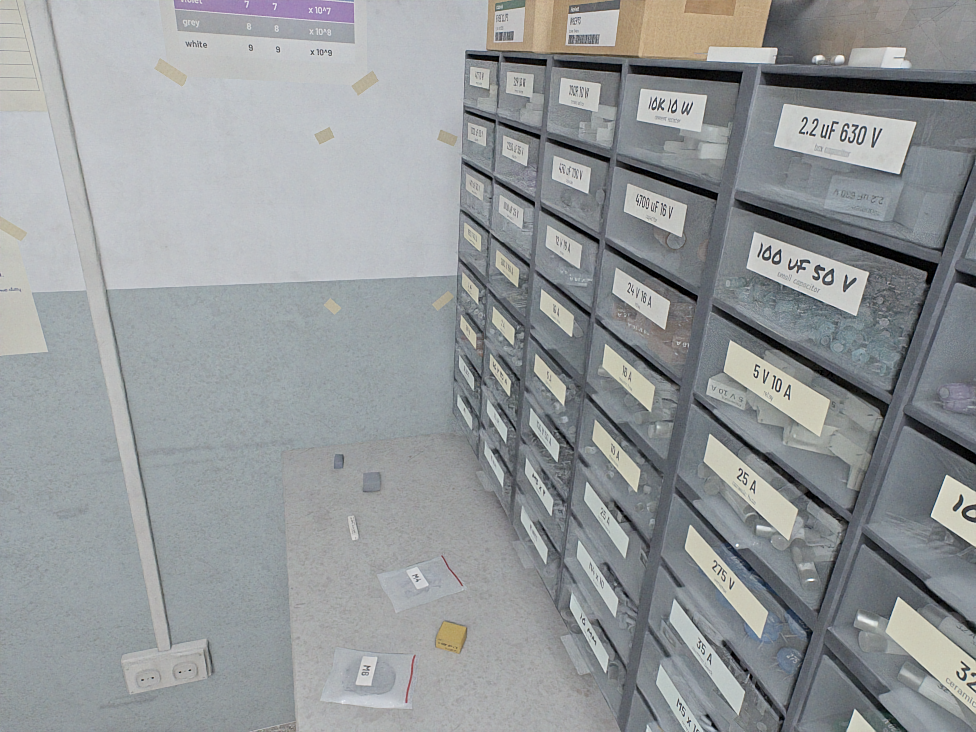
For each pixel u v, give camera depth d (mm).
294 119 1099
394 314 1288
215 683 1531
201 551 1381
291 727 1637
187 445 1277
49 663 1386
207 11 1006
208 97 1052
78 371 1165
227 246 1150
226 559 1406
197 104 1052
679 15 529
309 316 1242
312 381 1297
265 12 1026
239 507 1364
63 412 1186
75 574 1321
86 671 1419
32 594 1312
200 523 1353
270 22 1033
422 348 1335
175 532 1346
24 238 1060
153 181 1078
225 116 1069
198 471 1306
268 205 1142
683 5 527
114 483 1267
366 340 1294
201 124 1064
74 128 1020
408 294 1280
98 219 1078
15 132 1001
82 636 1382
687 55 544
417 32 1099
